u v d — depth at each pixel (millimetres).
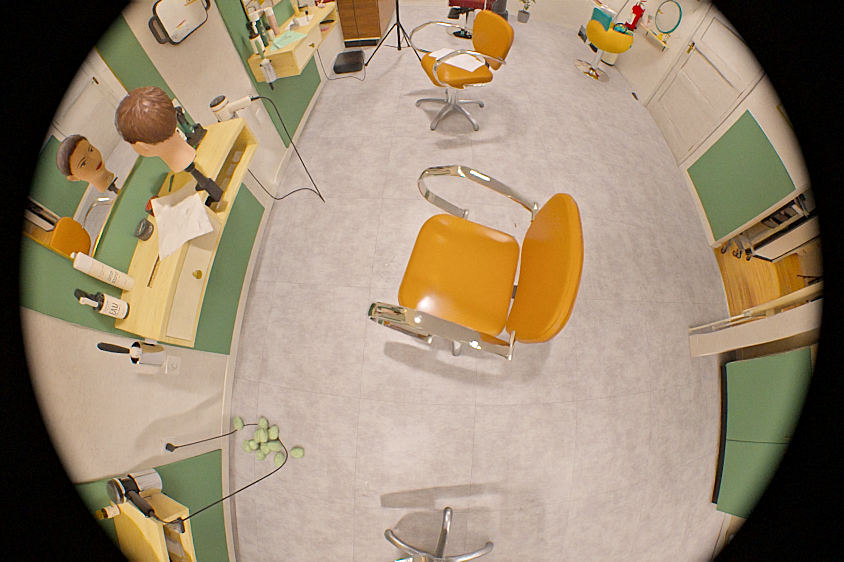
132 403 606
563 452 1177
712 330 1368
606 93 2223
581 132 1937
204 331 1061
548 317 648
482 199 1662
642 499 1028
